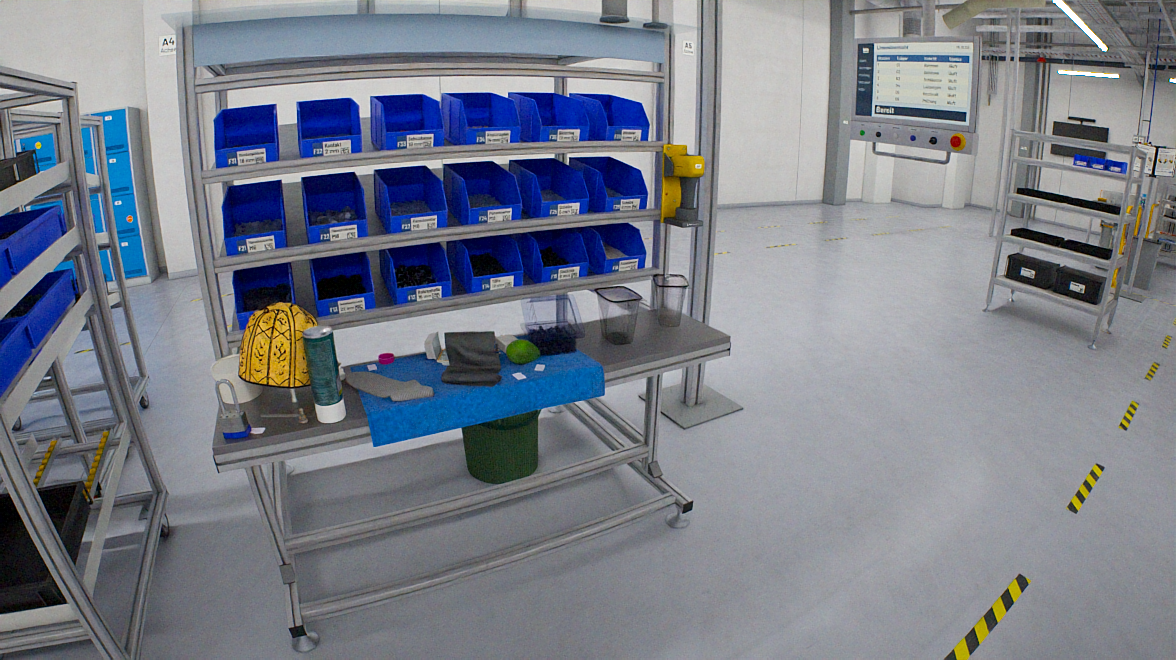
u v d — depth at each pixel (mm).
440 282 1399
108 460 1693
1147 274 4660
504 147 1347
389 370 1277
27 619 789
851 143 9803
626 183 1707
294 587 1330
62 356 1513
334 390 1030
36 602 806
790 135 8937
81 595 822
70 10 3833
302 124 1313
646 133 1565
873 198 10139
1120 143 7847
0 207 809
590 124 1567
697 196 2311
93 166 4103
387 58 1738
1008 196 3580
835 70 8890
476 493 1634
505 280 1490
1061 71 7638
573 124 1534
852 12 8444
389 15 1116
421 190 1527
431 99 1350
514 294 1480
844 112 9090
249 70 1520
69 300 1221
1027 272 3634
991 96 10201
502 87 6437
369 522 1476
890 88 1752
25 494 729
